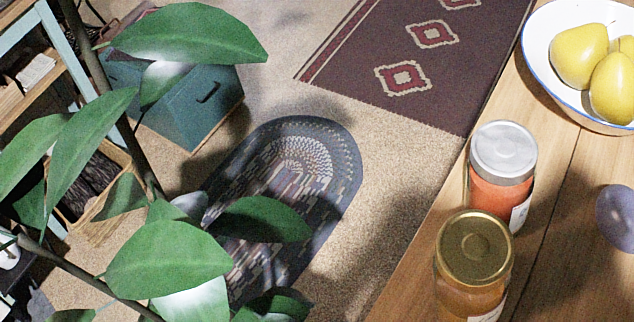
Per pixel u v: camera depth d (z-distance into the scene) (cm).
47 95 190.9
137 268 46.3
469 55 182.4
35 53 160.4
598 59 53.2
